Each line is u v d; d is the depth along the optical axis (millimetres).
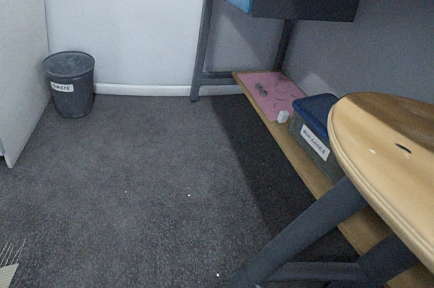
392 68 576
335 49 812
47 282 425
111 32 1149
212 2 1052
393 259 310
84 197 596
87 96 1012
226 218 550
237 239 502
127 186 662
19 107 765
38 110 948
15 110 730
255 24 1185
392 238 305
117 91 1238
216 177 709
